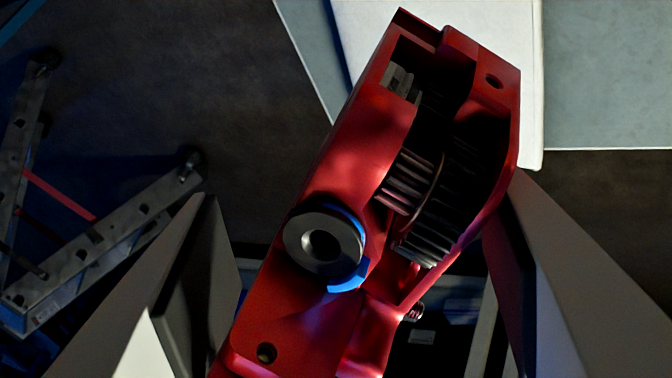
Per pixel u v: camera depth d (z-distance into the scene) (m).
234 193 2.152
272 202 2.109
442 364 2.098
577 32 0.360
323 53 0.450
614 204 1.545
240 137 1.894
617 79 0.374
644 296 0.056
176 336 0.075
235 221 2.299
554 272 0.063
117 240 1.792
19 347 6.476
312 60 0.459
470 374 1.486
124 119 2.048
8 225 1.631
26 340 4.167
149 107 1.943
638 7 0.331
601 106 0.395
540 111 0.396
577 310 0.057
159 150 2.116
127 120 2.046
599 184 1.513
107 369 0.062
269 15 1.480
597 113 0.401
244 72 1.666
